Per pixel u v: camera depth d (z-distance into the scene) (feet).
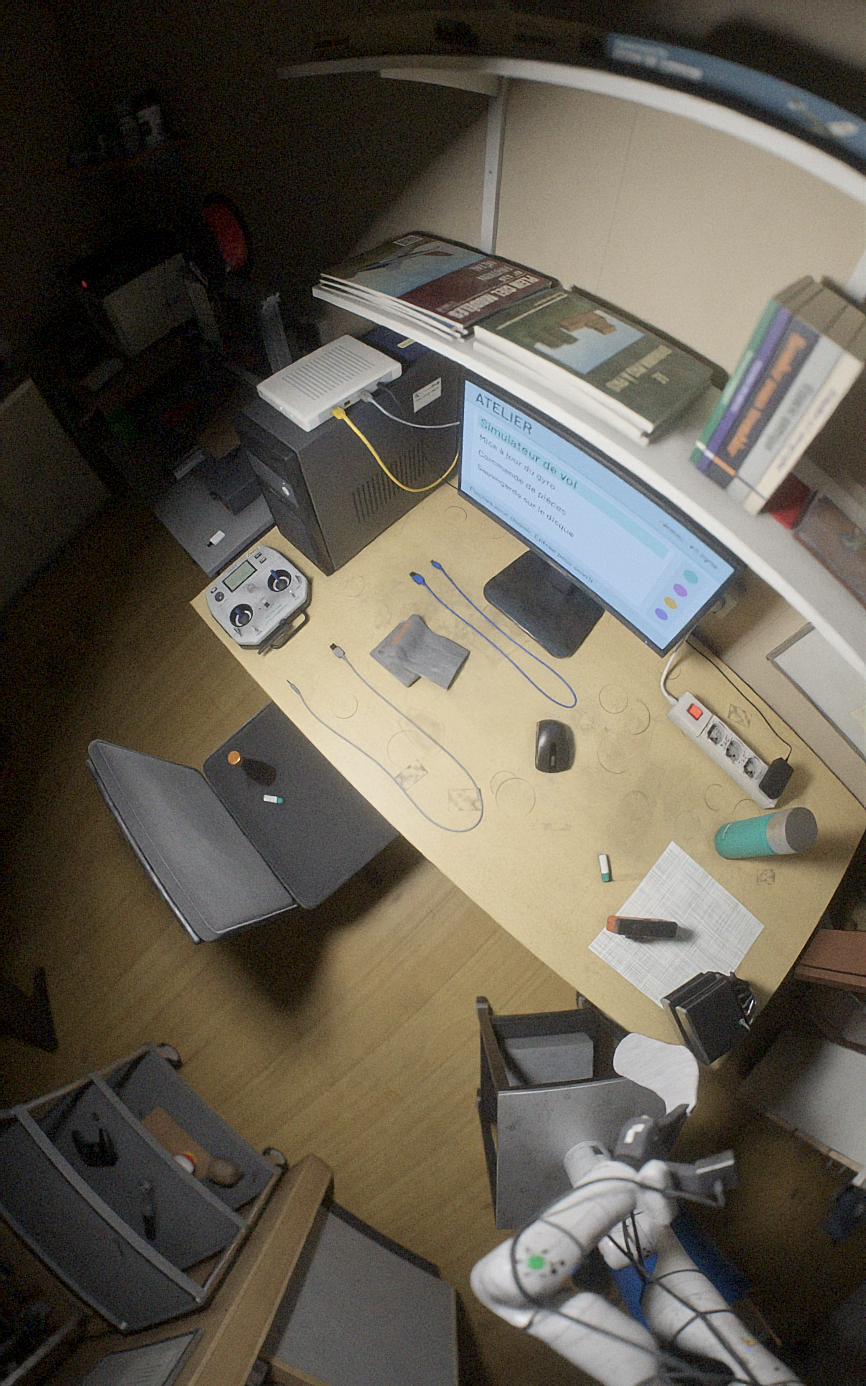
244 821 3.808
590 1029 3.983
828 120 0.423
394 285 1.959
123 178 3.233
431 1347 1.939
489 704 3.178
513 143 1.467
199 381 3.214
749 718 3.180
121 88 1.803
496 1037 3.963
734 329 1.637
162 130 2.088
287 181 2.394
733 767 2.937
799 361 1.075
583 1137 2.314
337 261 2.909
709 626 3.241
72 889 4.840
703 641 3.400
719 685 3.254
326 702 3.159
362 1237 3.329
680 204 1.311
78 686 5.701
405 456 3.078
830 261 1.076
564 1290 0.746
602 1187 1.118
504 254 2.108
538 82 1.100
